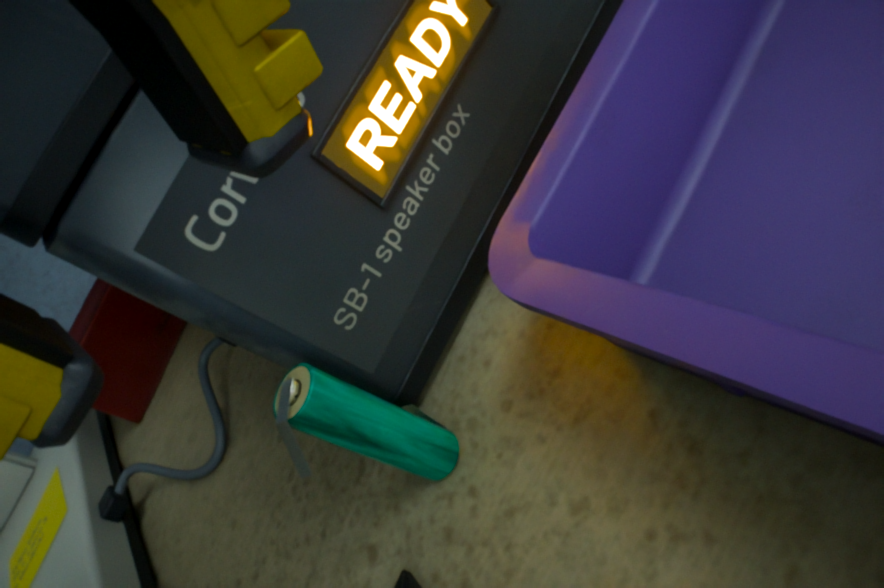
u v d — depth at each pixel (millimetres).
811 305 104
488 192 167
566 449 131
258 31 76
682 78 127
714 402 112
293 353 142
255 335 136
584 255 122
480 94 158
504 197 171
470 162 161
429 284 162
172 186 117
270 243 132
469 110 157
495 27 156
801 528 92
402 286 156
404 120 145
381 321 154
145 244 116
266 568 186
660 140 127
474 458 148
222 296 128
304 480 193
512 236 114
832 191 110
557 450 133
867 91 113
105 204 110
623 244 129
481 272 171
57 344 71
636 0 121
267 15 76
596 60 121
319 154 133
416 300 160
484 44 155
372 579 153
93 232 110
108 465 305
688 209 133
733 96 136
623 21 120
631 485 117
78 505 255
